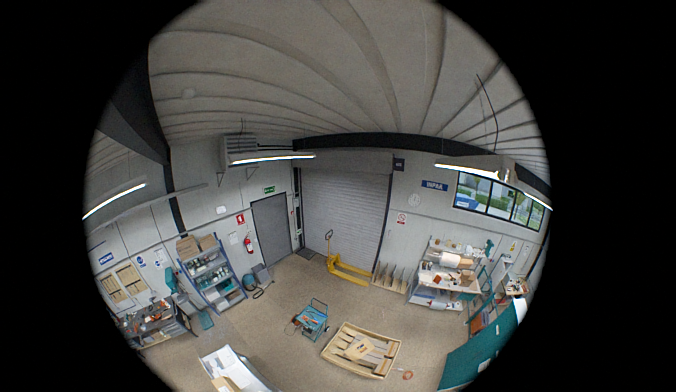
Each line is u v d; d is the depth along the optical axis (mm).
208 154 1935
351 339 1639
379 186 2727
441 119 884
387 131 2126
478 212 1453
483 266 1294
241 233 2857
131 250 652
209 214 2170
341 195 3350
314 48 352
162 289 1124
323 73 622
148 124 313
